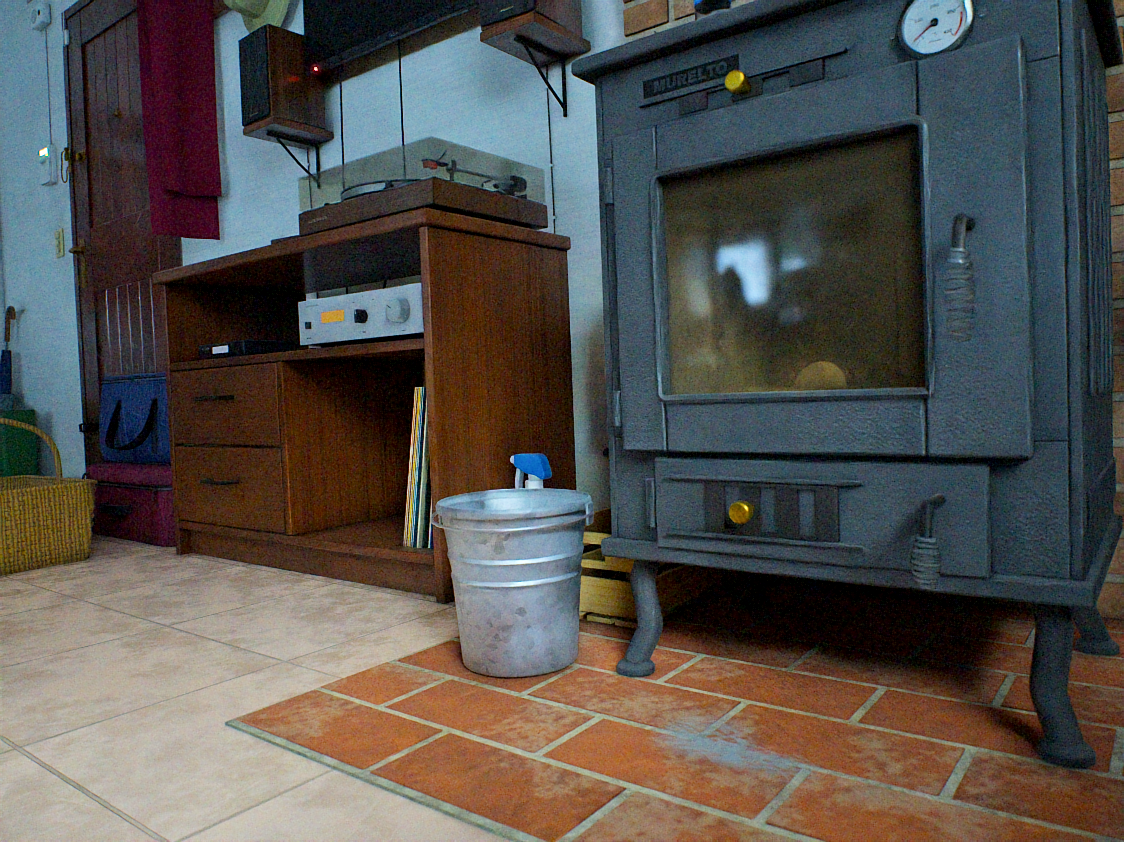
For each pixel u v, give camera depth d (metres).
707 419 0.961
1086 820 0.682
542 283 1.738
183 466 2.045
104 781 0.837
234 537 1.974
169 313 2.060
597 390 1.844
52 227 3.544
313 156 2.411
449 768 0.833
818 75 0.881
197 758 0.886
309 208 2.435
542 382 1.736
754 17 0.903
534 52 1.799
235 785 0.821
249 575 1.812
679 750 0.854
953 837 0.667
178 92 2.549
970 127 0.775
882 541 0.857
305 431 1.814
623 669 1.083
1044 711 0.802
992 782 0.755
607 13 1.771
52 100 3.481
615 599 1.296
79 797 0.803
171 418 2.066
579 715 0.958
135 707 1.042
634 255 1.008
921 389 0.813
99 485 2.415
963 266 0.750
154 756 0.894
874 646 1.156
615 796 0.764
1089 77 0.842
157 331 3.049
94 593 1.687
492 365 1.612
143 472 2.249
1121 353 1.207
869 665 1.081
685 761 0.829
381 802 0.778
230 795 0.800
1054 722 0.794
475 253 1.575
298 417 1.800
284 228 2.516
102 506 2.323
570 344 1.815
